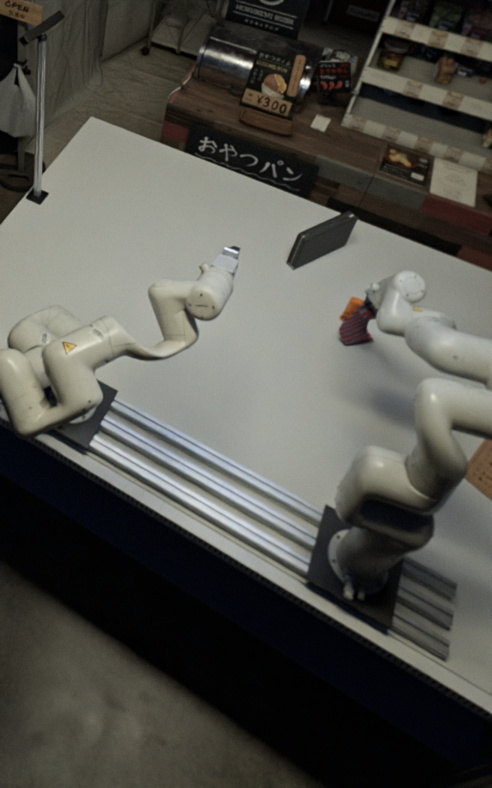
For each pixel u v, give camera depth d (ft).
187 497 5.426
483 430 3.978
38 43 6.499
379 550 4.587
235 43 9.598
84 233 7.531
